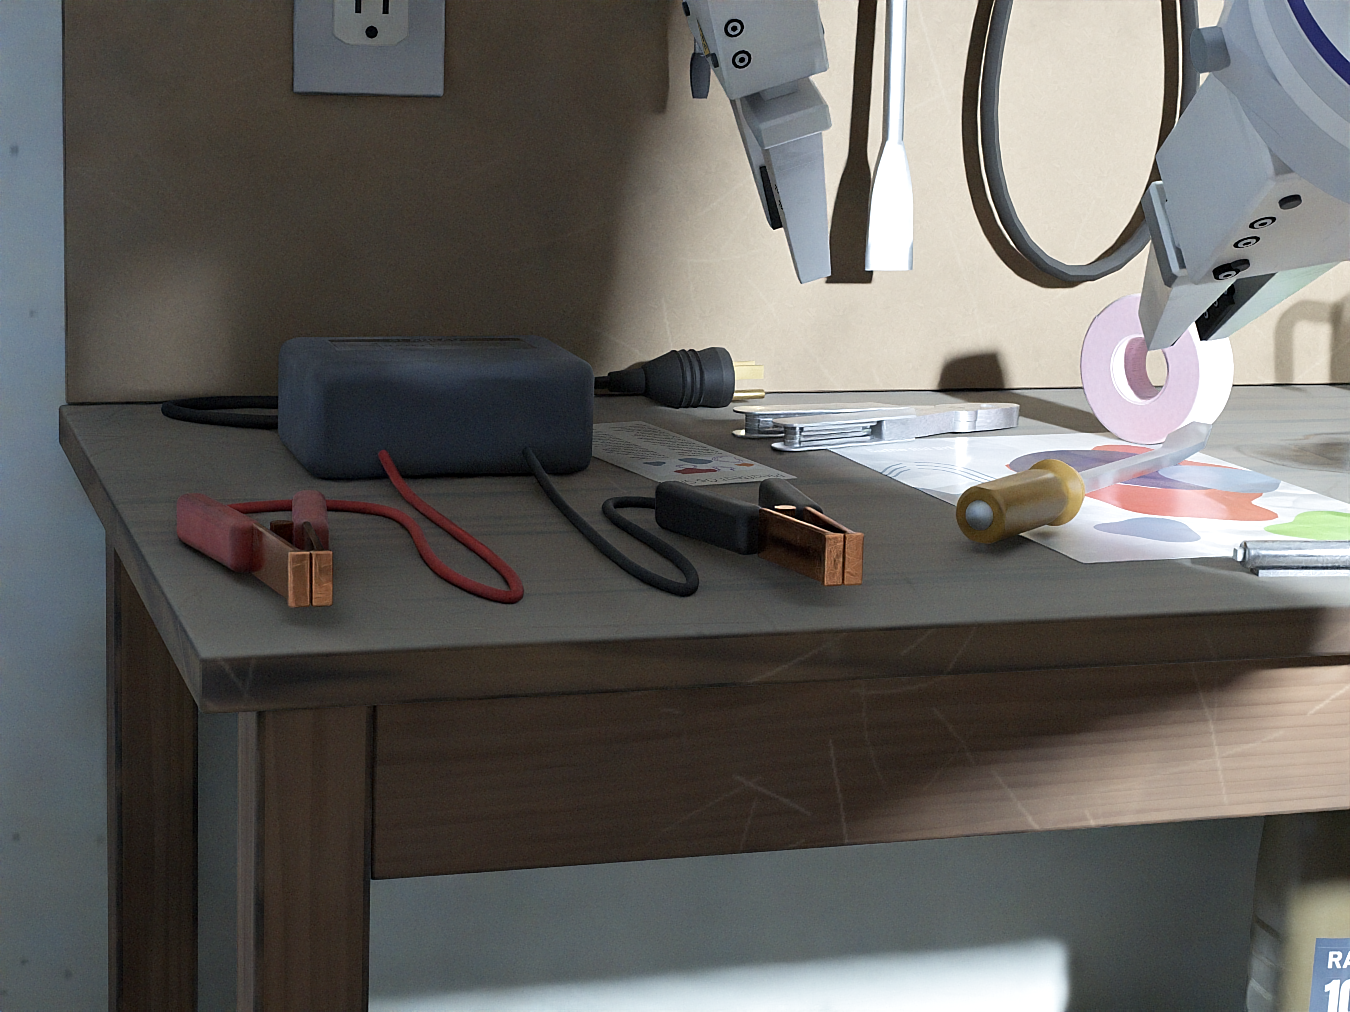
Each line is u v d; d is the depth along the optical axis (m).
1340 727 0.973
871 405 1.229
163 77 1.196
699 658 0.863
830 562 0.899
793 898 1.397
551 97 1.254
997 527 0.986
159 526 0.982
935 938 1.429
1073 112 1.339
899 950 1.423
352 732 0.850
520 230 1.263
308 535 0.876
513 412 1.088
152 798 1.228
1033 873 1.439
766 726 0.901
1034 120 1.333
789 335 1.317
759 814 0.907
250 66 1.207
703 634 0.863
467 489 1.069
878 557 0.979
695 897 1.379
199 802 1.285
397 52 1.222
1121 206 1.358
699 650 0.863
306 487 1.060
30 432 1.222
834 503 1.070
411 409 1.075
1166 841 1.461
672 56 1.268
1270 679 0.959
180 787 1.231
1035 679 0.929
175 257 1.215
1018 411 1.251
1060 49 1.329
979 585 0.942
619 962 1.373
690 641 0.861
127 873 1.232
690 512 0.984
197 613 0.861
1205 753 0.957
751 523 0.953
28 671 1.245
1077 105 1.339
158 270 1.214
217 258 1.221
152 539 0.961
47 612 1.242
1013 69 1.324
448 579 0.912
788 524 0.928
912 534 1.019
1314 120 0.641
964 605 0.912
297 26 1.206
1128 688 0.942
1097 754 0.943
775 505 0.991
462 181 1.249
